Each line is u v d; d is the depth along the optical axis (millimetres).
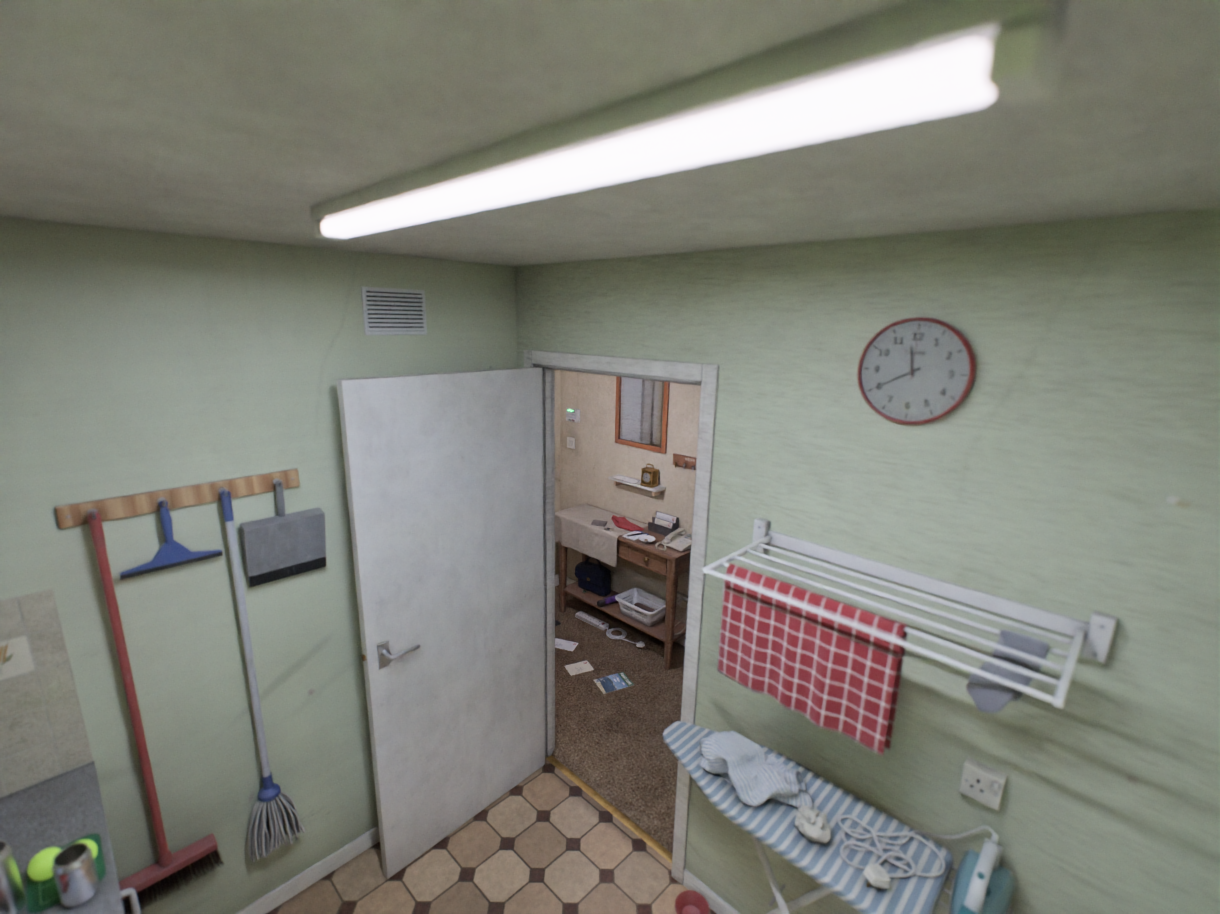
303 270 1836
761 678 1492
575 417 4330
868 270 1433
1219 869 1150
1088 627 1227
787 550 1719
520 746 2705
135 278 1547
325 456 1992
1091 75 489
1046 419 1230
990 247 1250
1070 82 504
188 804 1884
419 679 2206
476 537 2288
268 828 2060
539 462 2469
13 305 1395
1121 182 845
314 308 1880
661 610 3802
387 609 2049
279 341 1824
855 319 1474
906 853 1474
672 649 3903
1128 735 1218
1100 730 1250
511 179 708
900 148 702
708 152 533
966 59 372
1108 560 1194
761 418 1709
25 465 1462
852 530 1568
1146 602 1163
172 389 1650
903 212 1100
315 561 1995
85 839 1424
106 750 1696
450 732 2370
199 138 712
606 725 3161
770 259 1610
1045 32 345
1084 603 1234
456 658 2323
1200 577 1102
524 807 2622
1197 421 1071
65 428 1503
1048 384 1218
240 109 608
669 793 2714
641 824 2544
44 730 1585
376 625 2027
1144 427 1123
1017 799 1388
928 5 378
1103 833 1276
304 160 805
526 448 2399
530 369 2339
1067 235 1158
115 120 651
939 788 1515
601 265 2063
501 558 2406
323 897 2201
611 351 2096
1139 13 392
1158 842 1211
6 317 1391
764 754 1804
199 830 1923
